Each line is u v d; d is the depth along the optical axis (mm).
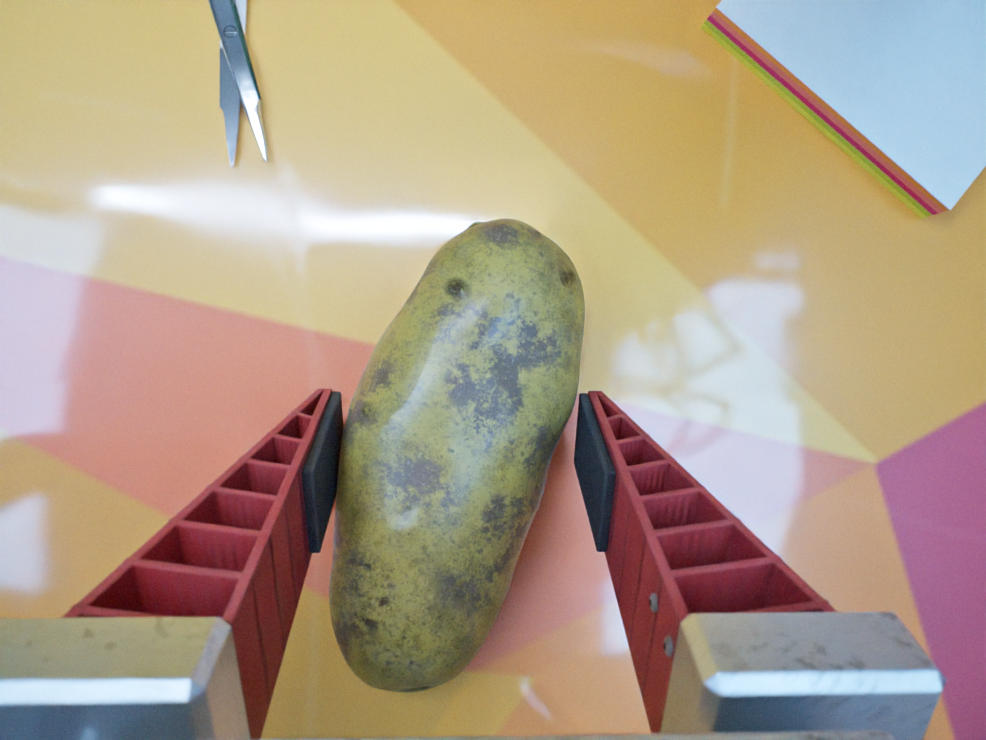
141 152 172
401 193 175
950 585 176
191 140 173
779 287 179
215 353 169
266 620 102
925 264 182
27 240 168
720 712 78
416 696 165
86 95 172
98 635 80
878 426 178
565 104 180
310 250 172
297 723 163
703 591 100
